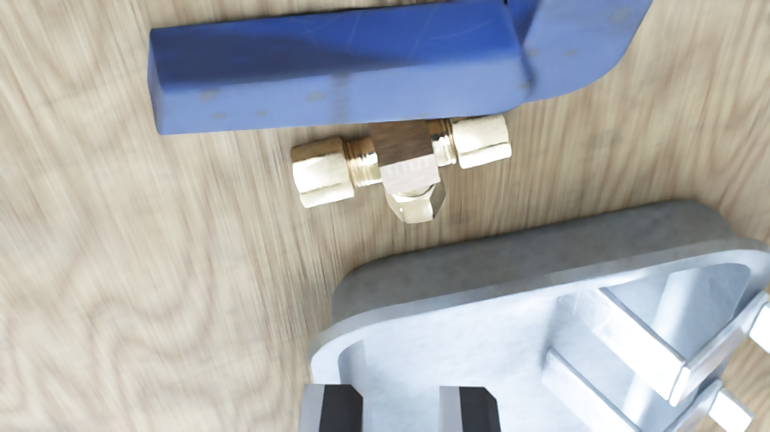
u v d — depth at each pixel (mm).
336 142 324
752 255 377
